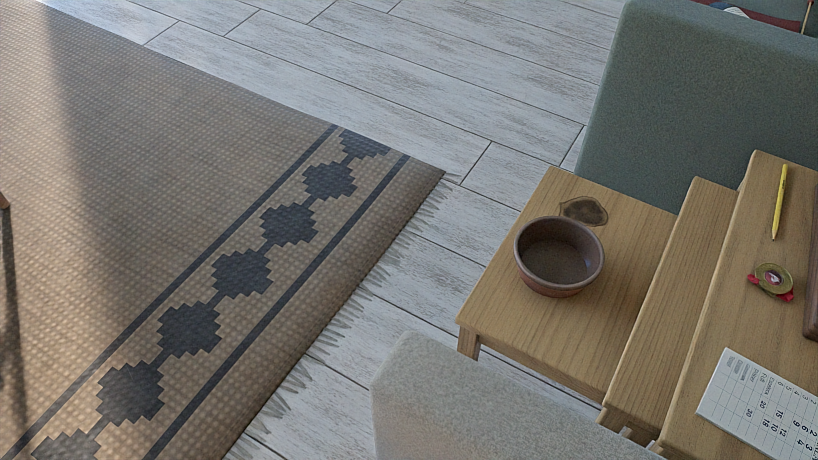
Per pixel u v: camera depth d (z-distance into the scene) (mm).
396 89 1897
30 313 1370
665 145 1166
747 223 884
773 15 1368
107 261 1464
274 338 1336
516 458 541
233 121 1789
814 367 737
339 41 2060
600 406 1247
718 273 828
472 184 1642
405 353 607
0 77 1926
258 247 1494
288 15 2161
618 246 1007
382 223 1545
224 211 1567
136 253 1480
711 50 994
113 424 1209
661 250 1002
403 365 598
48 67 1958
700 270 904
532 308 931
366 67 1968
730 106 1041
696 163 1156
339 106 1844
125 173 1653
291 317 1370
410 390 582
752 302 798
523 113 1828
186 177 1644
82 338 1331
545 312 927
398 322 1372
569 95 1884
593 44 2061
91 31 2088
